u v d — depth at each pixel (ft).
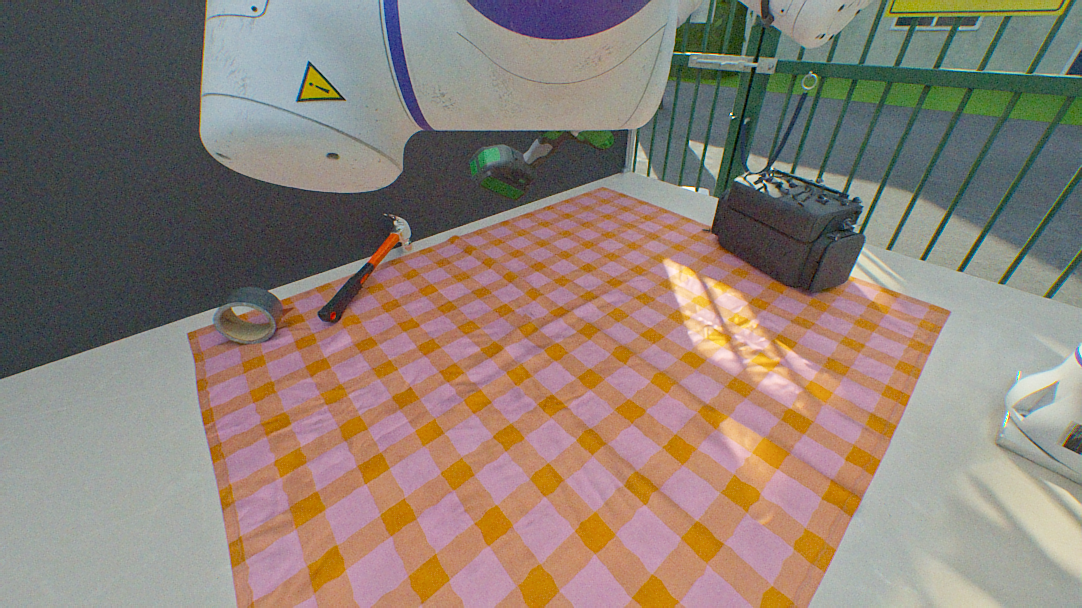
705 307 2.783
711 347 2.452
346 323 2.635
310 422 2.028
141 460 1.871
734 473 1.768
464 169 3.661
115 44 2.080
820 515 1.637
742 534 1.579
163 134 2.319
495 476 1.782
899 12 4.691
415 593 1.428
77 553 1.555
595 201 4.360
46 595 1.446
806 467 1.780
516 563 1.501
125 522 1.645
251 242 2.810
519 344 2.481
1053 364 2.323
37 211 2.136
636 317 2.698
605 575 1.468
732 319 2.672
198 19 2.230
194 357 2.423
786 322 2.631
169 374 2.314
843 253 2.735
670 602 1.401
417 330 2.607
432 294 2.940
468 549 1.542
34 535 1.612
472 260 3.340
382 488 1.743
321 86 0.653
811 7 1.487
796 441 1.915
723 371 2.288
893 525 1.608
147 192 2.373
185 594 1.440
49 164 2.098
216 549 1.557
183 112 2.336
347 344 2.501
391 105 0.727
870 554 1.523
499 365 2.341
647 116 0.760
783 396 2.136
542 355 2.397
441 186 3.579
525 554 1.525
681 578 1.459
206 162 2.488
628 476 1.759
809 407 2.068
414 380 2.252
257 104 0.626
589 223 3.907
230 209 2.659
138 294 2.532
